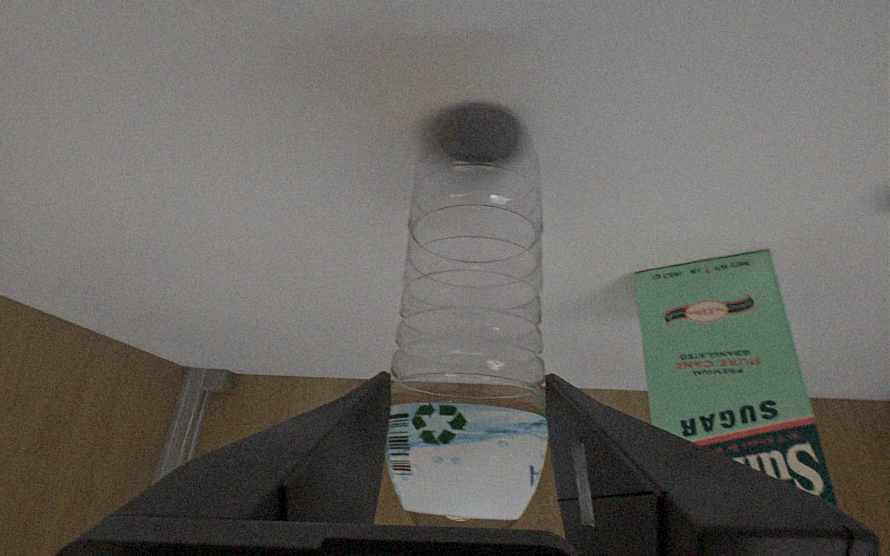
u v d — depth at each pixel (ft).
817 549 0.174
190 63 0.688
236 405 2.743
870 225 0.937
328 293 1.497
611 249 1.102
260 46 0.652
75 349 2.062
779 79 0.639
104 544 0.171
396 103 0.730
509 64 0.649
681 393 1.025
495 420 0.497
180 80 0.720
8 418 1.789
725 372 0.990
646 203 0.924
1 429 1.765
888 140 0.726
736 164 0.801
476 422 0.493
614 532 0.255
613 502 0.256
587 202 0.936
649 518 0.213
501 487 0.489
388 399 0.429
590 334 1.678
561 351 1.898
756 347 0.978
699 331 1.048
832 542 0.174
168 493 0.205
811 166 0.792
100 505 2.187
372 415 0.366
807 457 0.871
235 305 1.672
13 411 1.807
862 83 0.635
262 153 0.869
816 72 0.625
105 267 1.434
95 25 0.640
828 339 1.547
